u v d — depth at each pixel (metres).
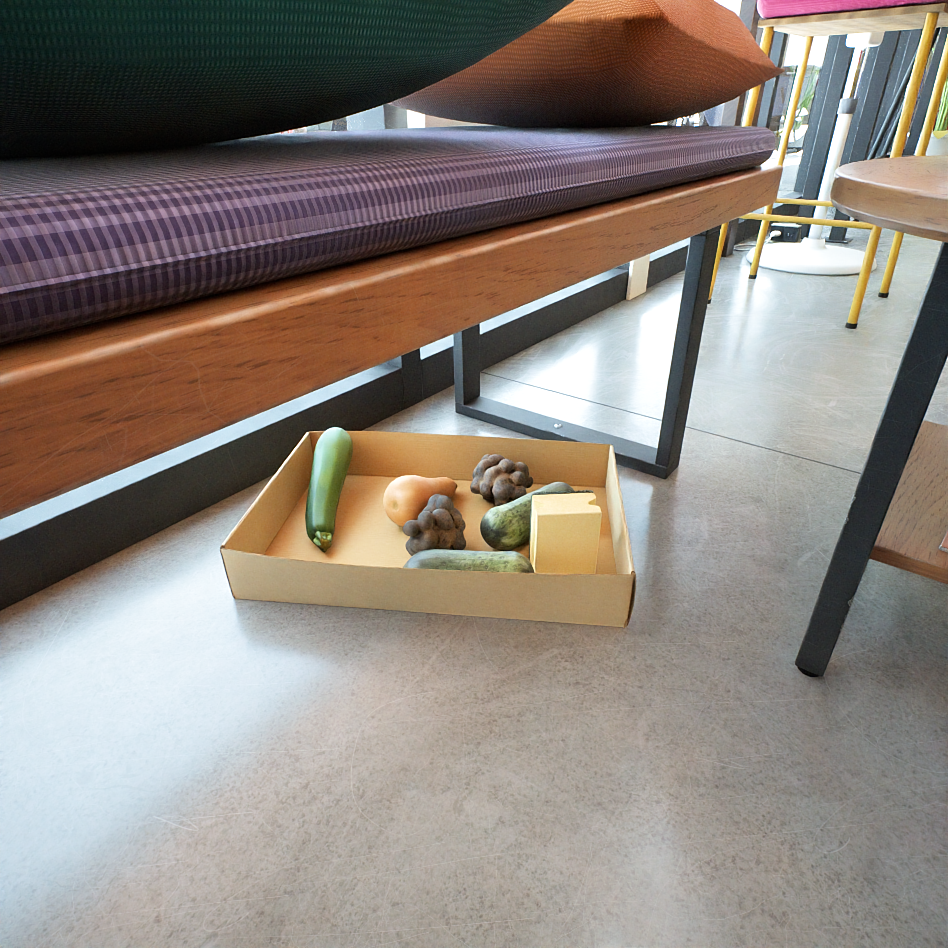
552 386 1.199
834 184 0.500
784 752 0.515
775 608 0.662
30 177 0.233
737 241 2.403
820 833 0.457
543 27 0.471
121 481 0.754
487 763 0.510
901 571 0.712
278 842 0.457
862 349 1.356
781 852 0.446
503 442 0.865
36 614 0.670
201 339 0.232
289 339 0.263
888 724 0.537
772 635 0.629
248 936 0.405
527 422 1.018
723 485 0.878
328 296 0.273
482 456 0.879
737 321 1.544
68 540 0.710
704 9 0.544
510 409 1.062
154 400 0.224
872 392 1.154
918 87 1.258
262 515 0.744
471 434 1.027
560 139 0.461
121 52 0.222
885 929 0.404
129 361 0.213
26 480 0.198
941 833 0.456
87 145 0.291
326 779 0.500
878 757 0.510
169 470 0.784
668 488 0.873
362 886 0.430
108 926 0.411
